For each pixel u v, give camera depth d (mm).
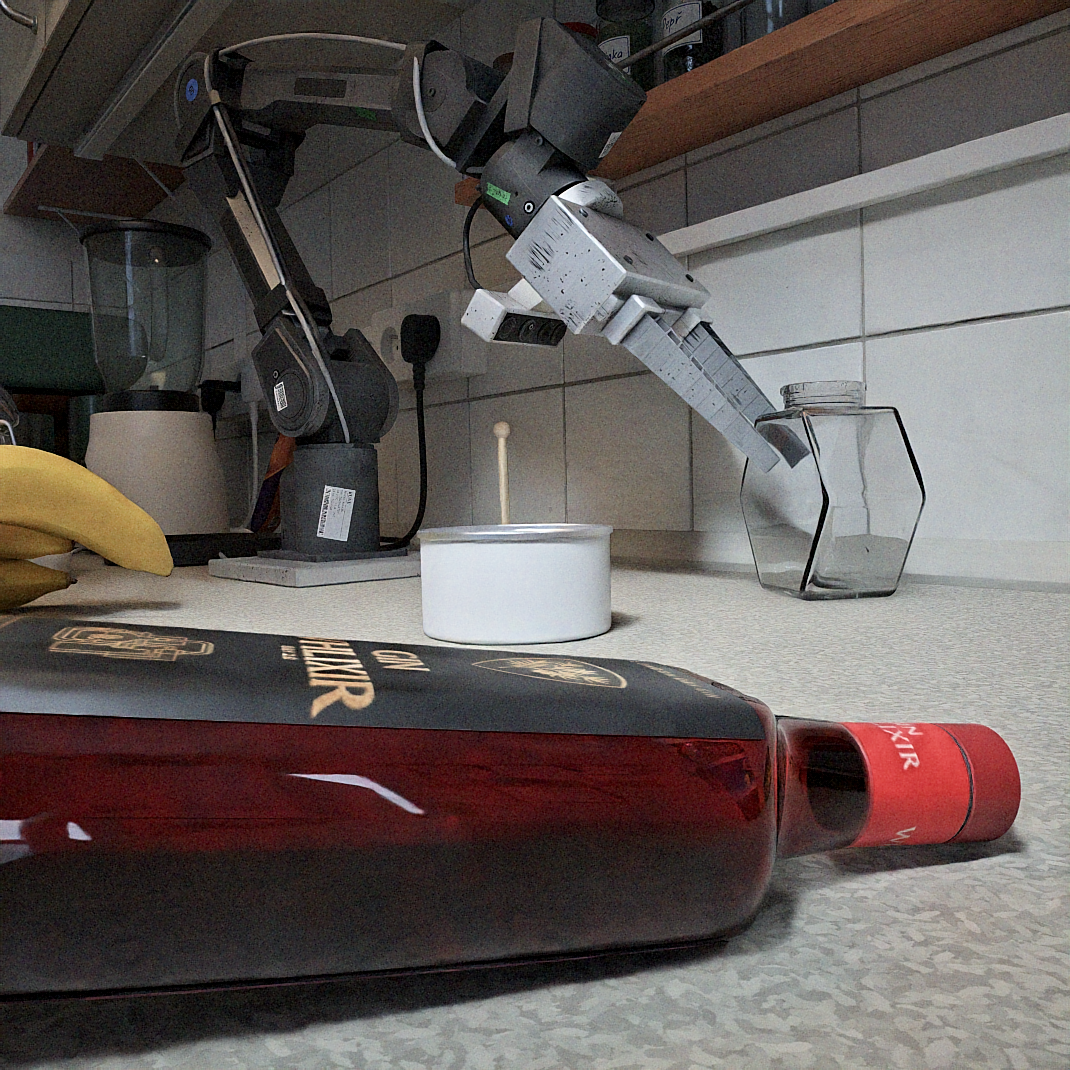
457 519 1003
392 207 1082
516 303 606
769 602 506
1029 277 527
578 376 839
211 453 1110
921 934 130
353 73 675
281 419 714
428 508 1048
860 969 122
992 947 126
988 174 542
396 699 112
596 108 557
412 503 1075
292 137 813
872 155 601
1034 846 160
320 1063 104
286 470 764
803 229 646
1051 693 274
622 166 752
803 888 147
